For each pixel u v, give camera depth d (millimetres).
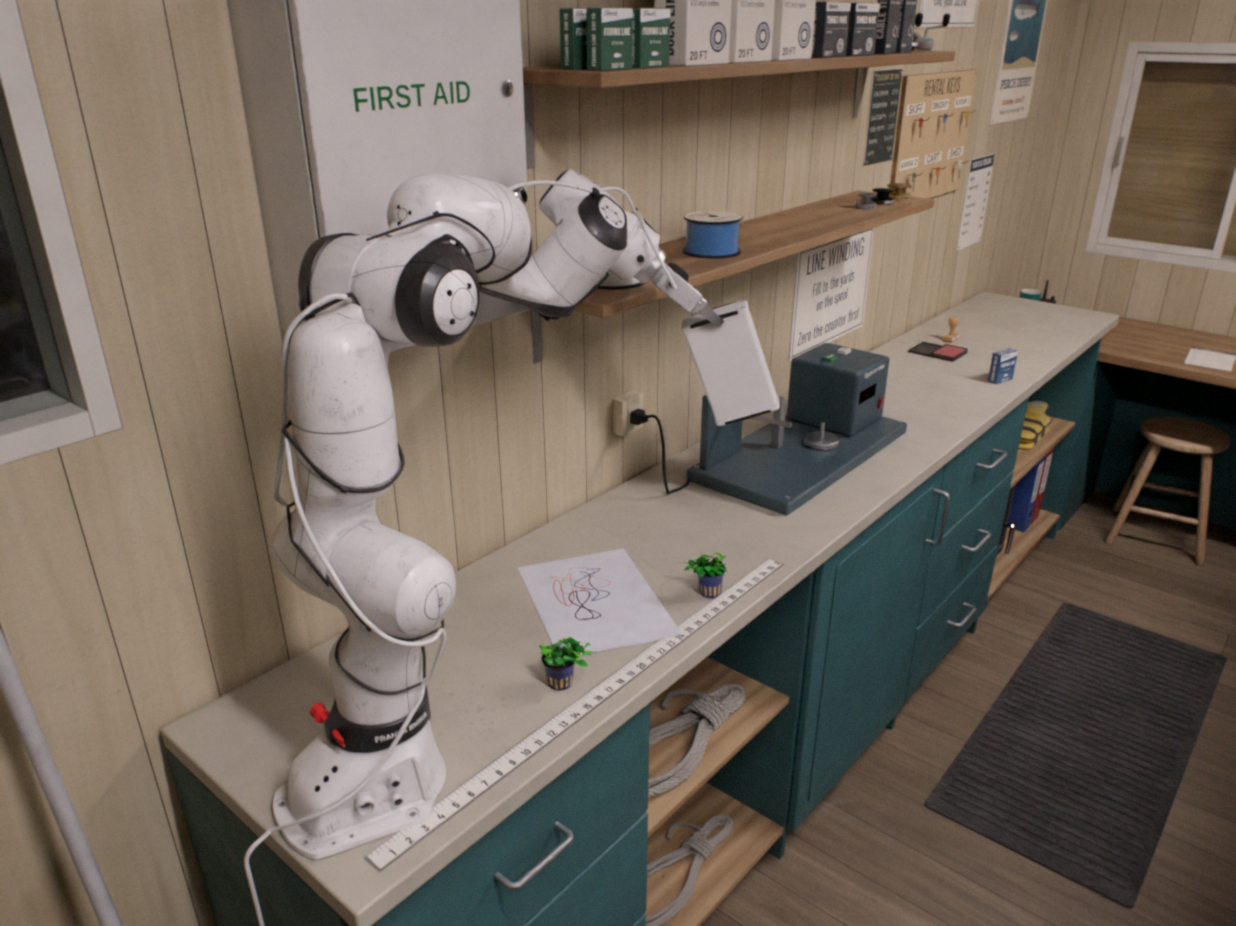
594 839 1467
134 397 1190
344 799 1121
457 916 1243
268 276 1283
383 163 1198
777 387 2489
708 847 2094
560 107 1607
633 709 1403
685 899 1986
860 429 2208
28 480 1120
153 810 1385
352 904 1069
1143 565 3413
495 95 1305
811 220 2136
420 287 942
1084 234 3680
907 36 2071
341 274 987
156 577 1283
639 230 1387
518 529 1843
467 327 1003
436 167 1263
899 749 2562
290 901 1203
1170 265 3519
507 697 1398
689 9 1493
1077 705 2707
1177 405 3638
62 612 1197
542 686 1421
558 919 1452
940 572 2487
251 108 1178
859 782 2452
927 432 2283
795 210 2249
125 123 1089
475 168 1315
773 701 2011
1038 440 3215
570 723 1342
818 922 2070
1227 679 2818
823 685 2044
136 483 1224
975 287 3432
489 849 1255
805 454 2101
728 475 2006
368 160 1181
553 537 1830
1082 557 3467
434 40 1203
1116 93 3445
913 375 2649
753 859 2096
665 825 2187
